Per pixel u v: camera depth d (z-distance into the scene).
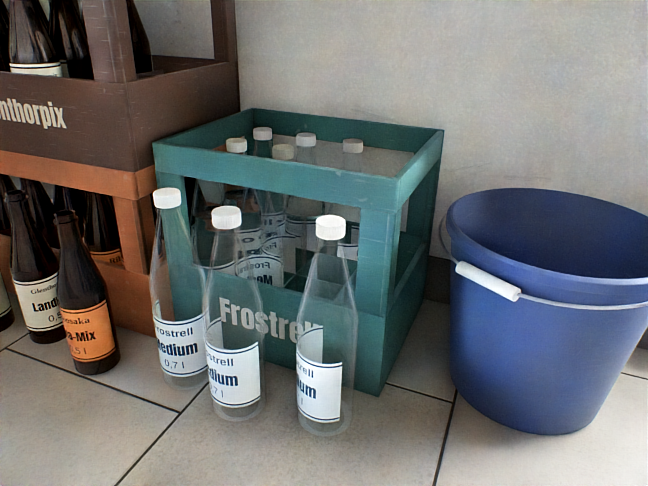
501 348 0.611
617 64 0.689
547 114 0.748
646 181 0.732
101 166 0.717
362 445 0.637
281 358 0.762
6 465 0.600
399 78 0.811
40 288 0.761
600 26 0.679
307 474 0.597
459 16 0.741
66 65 0.775
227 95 0.883
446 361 0.787
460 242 0.603
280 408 0.691
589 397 0.620
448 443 0.642
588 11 0.677
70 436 0.641
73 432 0.647
